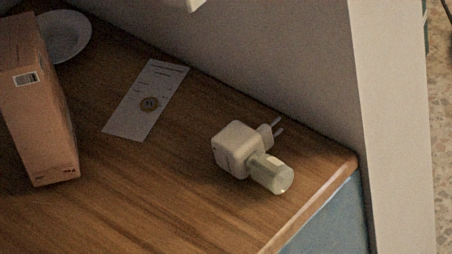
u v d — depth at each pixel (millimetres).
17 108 1313
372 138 1374
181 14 1460
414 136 1457
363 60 1283
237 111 1459
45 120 1333
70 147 1376
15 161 1462
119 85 1522
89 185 1416
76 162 1397
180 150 1431
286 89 1407
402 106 1399
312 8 1260
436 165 2383
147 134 1457
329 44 1283
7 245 1374
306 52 1325
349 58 1275
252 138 1362
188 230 1348
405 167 1474
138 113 1482
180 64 1530
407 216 1540
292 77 1380
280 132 1407
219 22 1411
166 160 1424
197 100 1482
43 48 1339
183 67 1524
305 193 1357
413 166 1491
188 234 1344
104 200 1397
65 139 1361
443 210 2305
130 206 1385
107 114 1490
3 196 1426
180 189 1390
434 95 2510
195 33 1468
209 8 1405
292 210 1344
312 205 1353
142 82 1518
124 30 1594
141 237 1352
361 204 1447
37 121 1332
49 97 1311
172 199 1382
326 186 1362
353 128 1362
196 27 1456
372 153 1390
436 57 2583
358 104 1322
